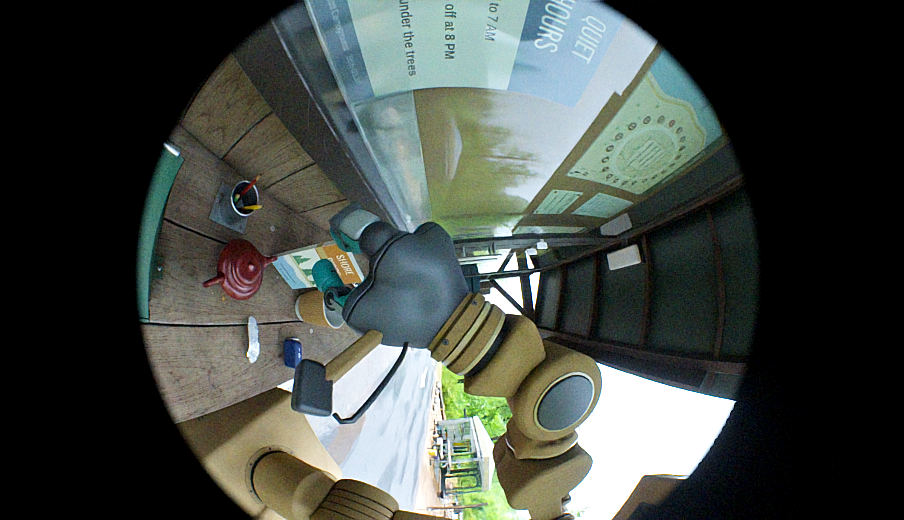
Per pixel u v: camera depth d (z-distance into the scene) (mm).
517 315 111
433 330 103
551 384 82
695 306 256
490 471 4444
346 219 98
